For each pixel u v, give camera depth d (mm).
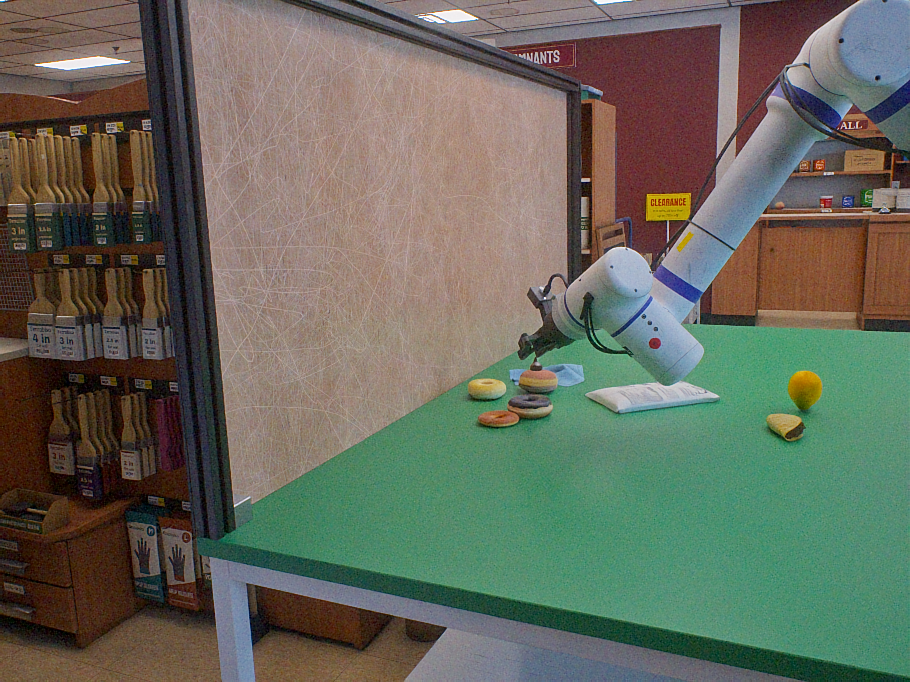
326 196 1380
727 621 865
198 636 2258
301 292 1327
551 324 1502
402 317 1658
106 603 2286
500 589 950
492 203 2084
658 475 1299
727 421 1574
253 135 1194
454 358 1911
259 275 1224
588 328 1402
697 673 858
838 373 1923
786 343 2286
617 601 914
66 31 8305
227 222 1152
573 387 1875
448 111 1811
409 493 1258
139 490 2379
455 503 1212
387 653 2145
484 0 7545
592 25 8757
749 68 8218
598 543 1062
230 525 1131
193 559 2271
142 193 2057
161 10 977
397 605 1011
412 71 1644
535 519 1145
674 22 8420
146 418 2311
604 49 6698
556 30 8922
